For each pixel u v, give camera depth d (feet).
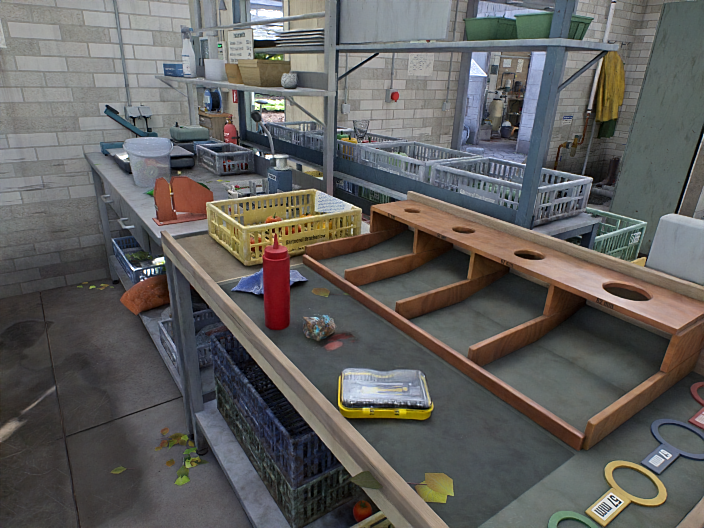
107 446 5.980
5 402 6.678
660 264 4.021
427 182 5.334
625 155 12.560
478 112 31.410
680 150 11.487
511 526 1.879
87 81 9.096
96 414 6.511
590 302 3.417
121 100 9.539
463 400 2.593
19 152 8.866
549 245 3.602
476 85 31.115
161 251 6.016
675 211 11.853
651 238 12.436
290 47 6.640
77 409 6.592
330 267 4.262
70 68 8.871
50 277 9.919
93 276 10.406
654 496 2.038
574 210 4.710
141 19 9.251
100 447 5.961
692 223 3.779
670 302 2.794
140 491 5.370
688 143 11.320
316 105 13.476
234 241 4.408
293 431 4.592
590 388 2.730
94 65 9.072
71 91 9.010
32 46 8.442
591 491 2.051
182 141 9.069
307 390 2.494
